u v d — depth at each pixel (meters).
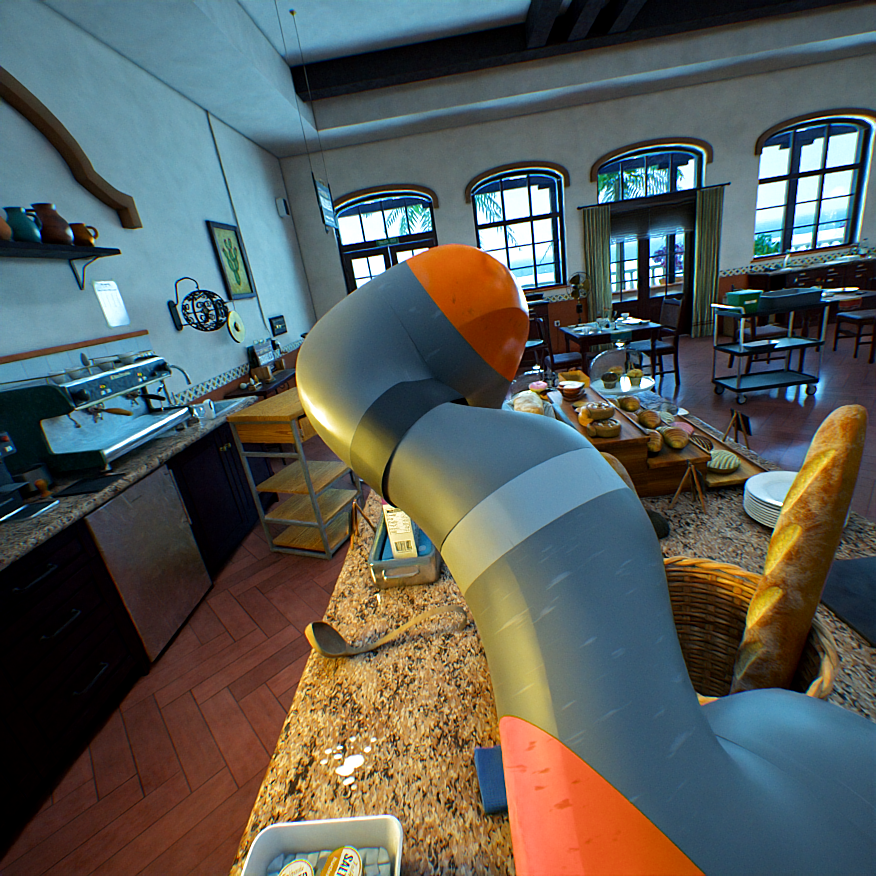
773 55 5.616
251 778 1.596
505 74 5.541
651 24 4.810
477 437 0.289
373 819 0.547
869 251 6.931
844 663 0.714
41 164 2.648
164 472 2.399
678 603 0.644
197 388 3.880
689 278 7.311
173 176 3.951
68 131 2.774
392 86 5.600
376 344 0.343
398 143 6.542
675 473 1.239
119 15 3.031
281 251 6.268
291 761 0.696
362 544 1.250
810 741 0.207
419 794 0.625
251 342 5.004
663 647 0.215
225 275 4.549
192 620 2.462
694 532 1.084
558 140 6.499
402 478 0.308
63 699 1.691
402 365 0.342
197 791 1.581
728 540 1.037
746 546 1.009
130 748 1.779
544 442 0.280
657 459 1.225
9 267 2.373
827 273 6.581
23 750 1.538
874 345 4.769
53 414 2.046
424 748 0.684
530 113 6.387
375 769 0.666
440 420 0.307
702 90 6.271
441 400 0.328
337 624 0.966
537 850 0.195
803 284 6.637
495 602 0.254
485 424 0.298
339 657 0.878
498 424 0.296
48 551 1.707
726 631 0.624
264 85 4.331
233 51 3.671
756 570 0.934
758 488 1.099
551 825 0.191
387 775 0.655
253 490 2.857
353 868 0.495
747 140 6.465
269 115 5.052
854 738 0.209
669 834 0.170
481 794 0.603
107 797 1.608
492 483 0.268
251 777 1.599
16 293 2.392
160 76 3.878
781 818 0.176
